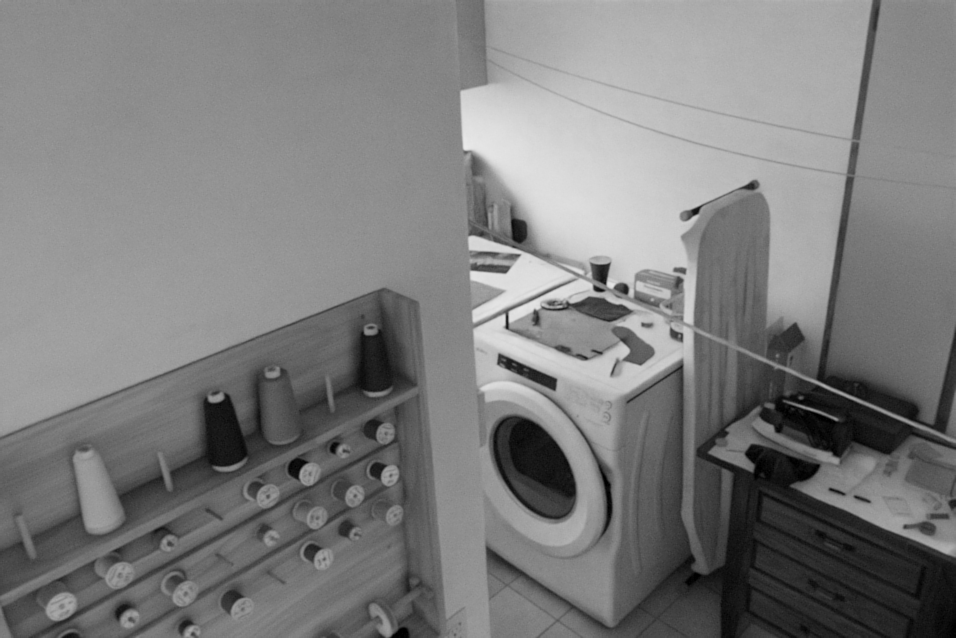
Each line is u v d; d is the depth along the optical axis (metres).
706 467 2.822
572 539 2.753
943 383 2.569
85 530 0.961
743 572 2.636
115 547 0.949
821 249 2.742
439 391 1.394
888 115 2.417
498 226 3.725
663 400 2.668
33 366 0.911
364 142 1.143
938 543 2.142
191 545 1.116
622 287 3.089
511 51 3.459
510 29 3.423
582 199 3.440
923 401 2.621
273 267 1.095
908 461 2.465
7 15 0.802
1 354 0.884
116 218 0.931
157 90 0.924
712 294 2.597
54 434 0.941
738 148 2.842
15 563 0.915
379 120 1.151
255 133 1.023
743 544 2.599
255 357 1.105
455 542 1.541
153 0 0.894
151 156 0.939
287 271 1.112
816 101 2.593
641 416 2.595
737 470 2.488
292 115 1.052
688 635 2.845
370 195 1.176
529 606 3.000
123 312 0.967
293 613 1.286
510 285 3.269
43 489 0.950
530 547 3.025
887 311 2.611
